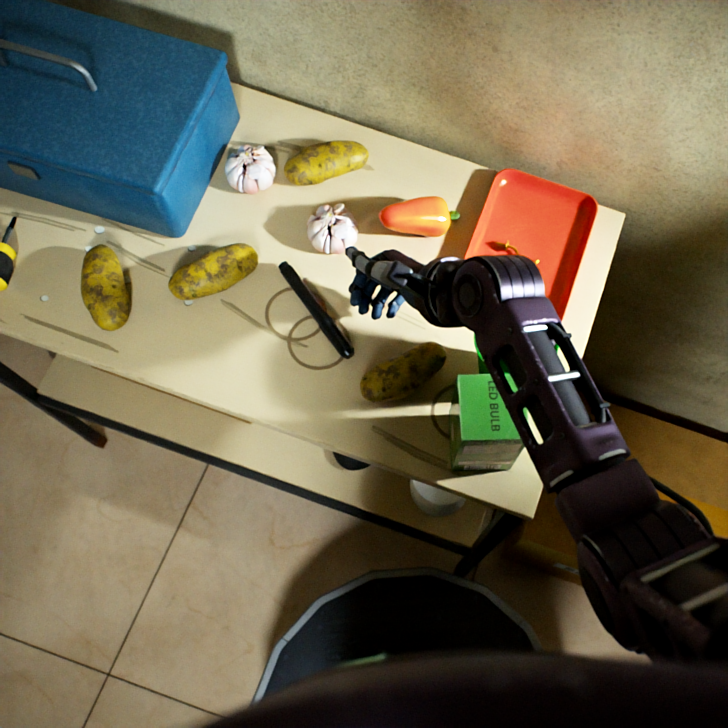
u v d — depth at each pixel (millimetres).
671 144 757
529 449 560
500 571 1465
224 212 824
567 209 853
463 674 126
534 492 742
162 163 722
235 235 815
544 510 1242
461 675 125
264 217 825
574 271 818
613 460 528
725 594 366
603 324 1145
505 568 1467
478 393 647
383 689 124
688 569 415
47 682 1343
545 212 849
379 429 753
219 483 1484
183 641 1382
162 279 792
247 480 1490
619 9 635
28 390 1179
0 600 1384
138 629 1384
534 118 789
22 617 1377
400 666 182
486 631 1188
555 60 708
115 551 1427
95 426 1506
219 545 1444
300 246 816
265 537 1455
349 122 876
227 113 822
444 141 873
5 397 1513
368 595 1194
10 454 1475
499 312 563
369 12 732
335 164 821
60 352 764
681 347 1129
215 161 827
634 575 427
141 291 785
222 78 785
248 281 798
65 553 1420
